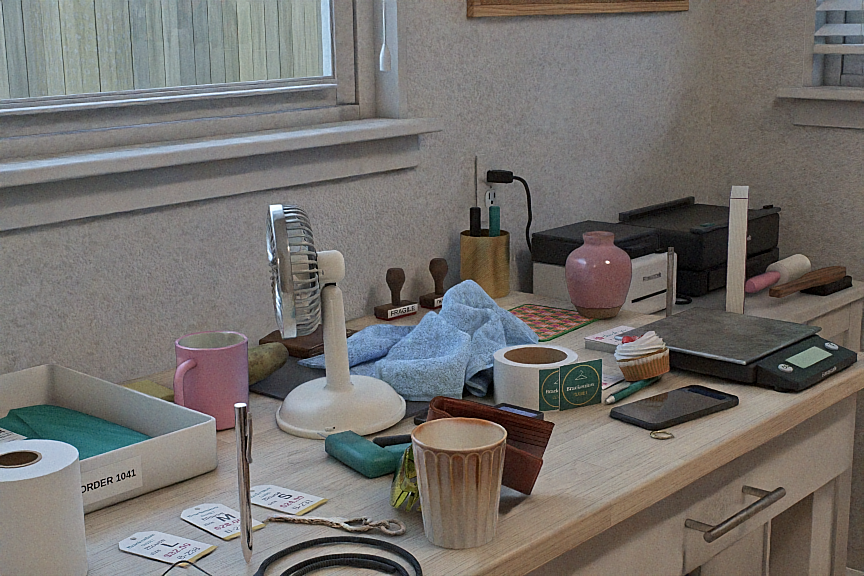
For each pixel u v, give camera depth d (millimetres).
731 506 1466
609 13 2325
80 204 1532
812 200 2533
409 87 1954
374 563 1068
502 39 2105
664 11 2462
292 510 1192
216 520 1172
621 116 2401
